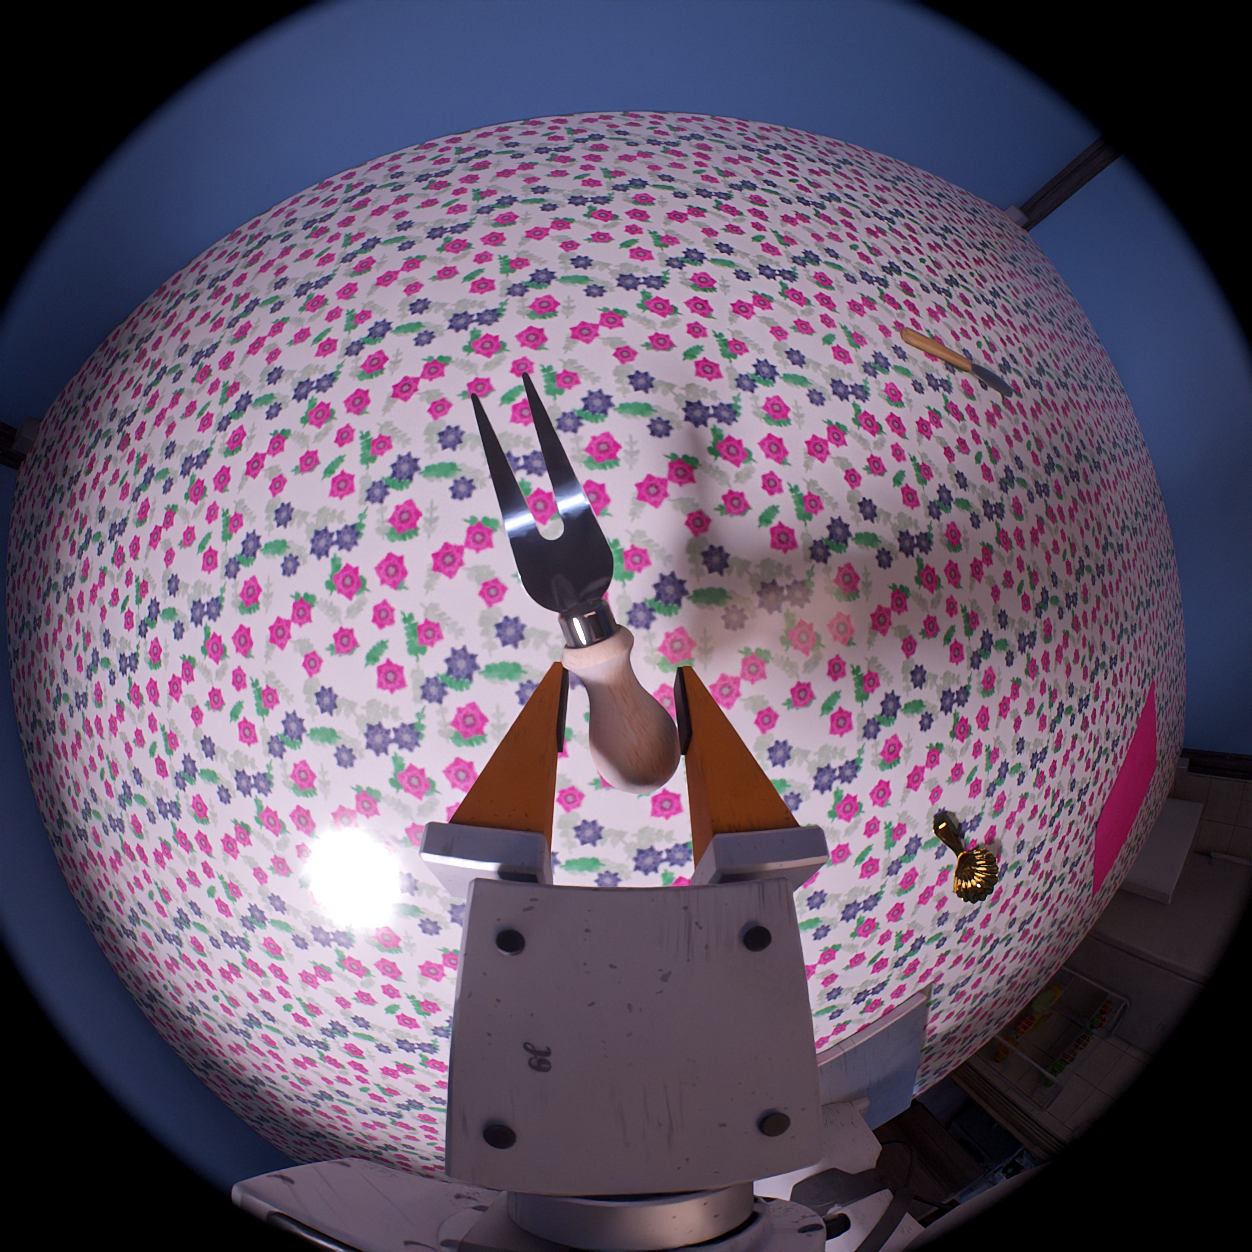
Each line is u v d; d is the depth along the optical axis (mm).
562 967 74
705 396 249
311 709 216
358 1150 175
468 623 229
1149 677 324
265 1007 190
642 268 251
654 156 262
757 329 257
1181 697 362
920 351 276
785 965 73
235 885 199
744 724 242
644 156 261
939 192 325
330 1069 191
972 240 319
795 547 251
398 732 222
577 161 253
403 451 229
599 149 256
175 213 128
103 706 187
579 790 231
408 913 215
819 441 257
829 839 246
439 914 218
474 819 112
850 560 255
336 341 225
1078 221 229
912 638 258
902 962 250
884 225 290
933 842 256
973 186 328
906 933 251
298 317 222
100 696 187
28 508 163
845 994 243
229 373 214
